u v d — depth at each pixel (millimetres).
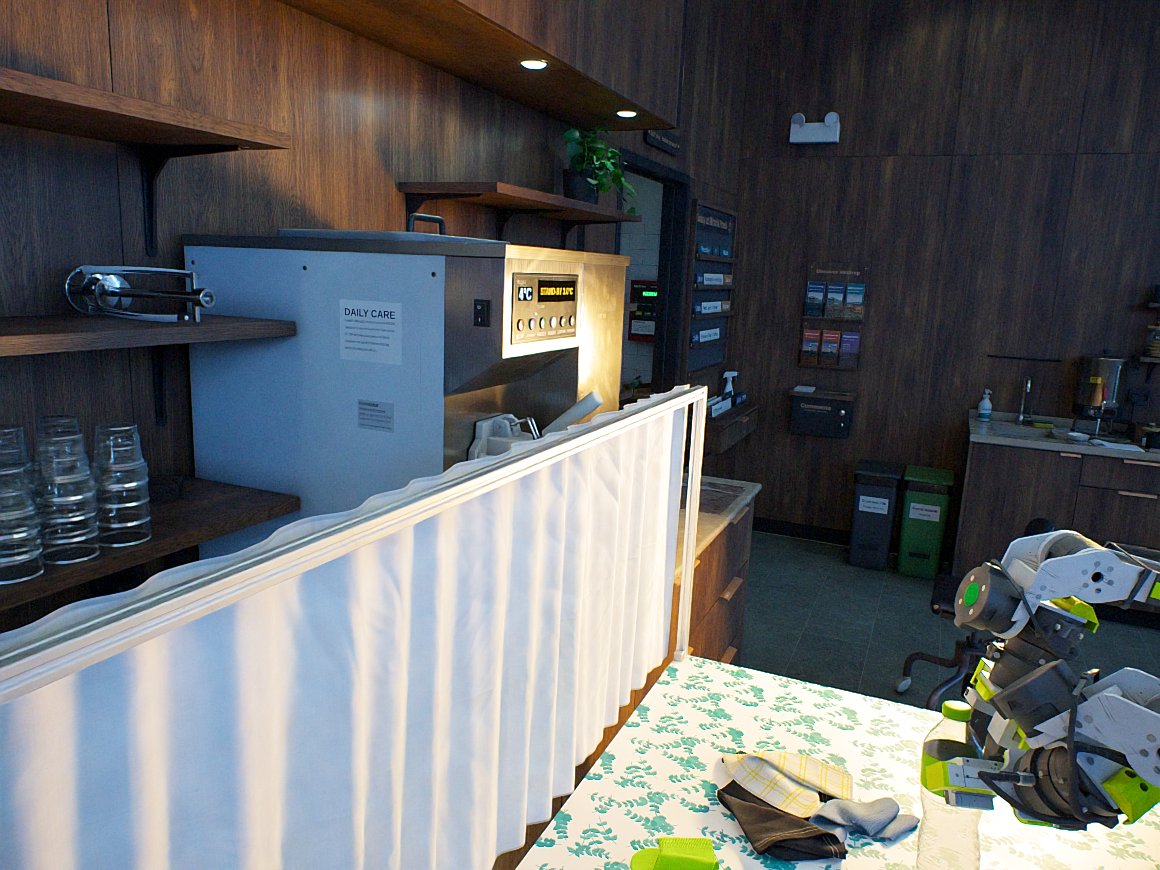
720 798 1247
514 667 1083
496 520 959
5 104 1052
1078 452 4122
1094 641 3994
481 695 985
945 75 4633
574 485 1173
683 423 1639
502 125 2514
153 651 556
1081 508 4172
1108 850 1185
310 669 715
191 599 527
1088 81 4373
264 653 642
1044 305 4618
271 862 684
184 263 1535
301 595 695
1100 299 4507
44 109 1077
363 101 1931
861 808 1236
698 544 2279
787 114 5001
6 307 1255
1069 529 4209
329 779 743
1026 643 858
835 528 5283
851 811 1209
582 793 1262
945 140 4685
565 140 2916
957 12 4562
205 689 598
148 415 1503
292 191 1761
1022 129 4527
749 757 1305
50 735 494
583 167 2599
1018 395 4742
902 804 1270
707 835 1180
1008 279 4669
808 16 4868
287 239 1404
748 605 4248
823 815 1191
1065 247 4534
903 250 4863
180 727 588
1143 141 4319
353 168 1927
